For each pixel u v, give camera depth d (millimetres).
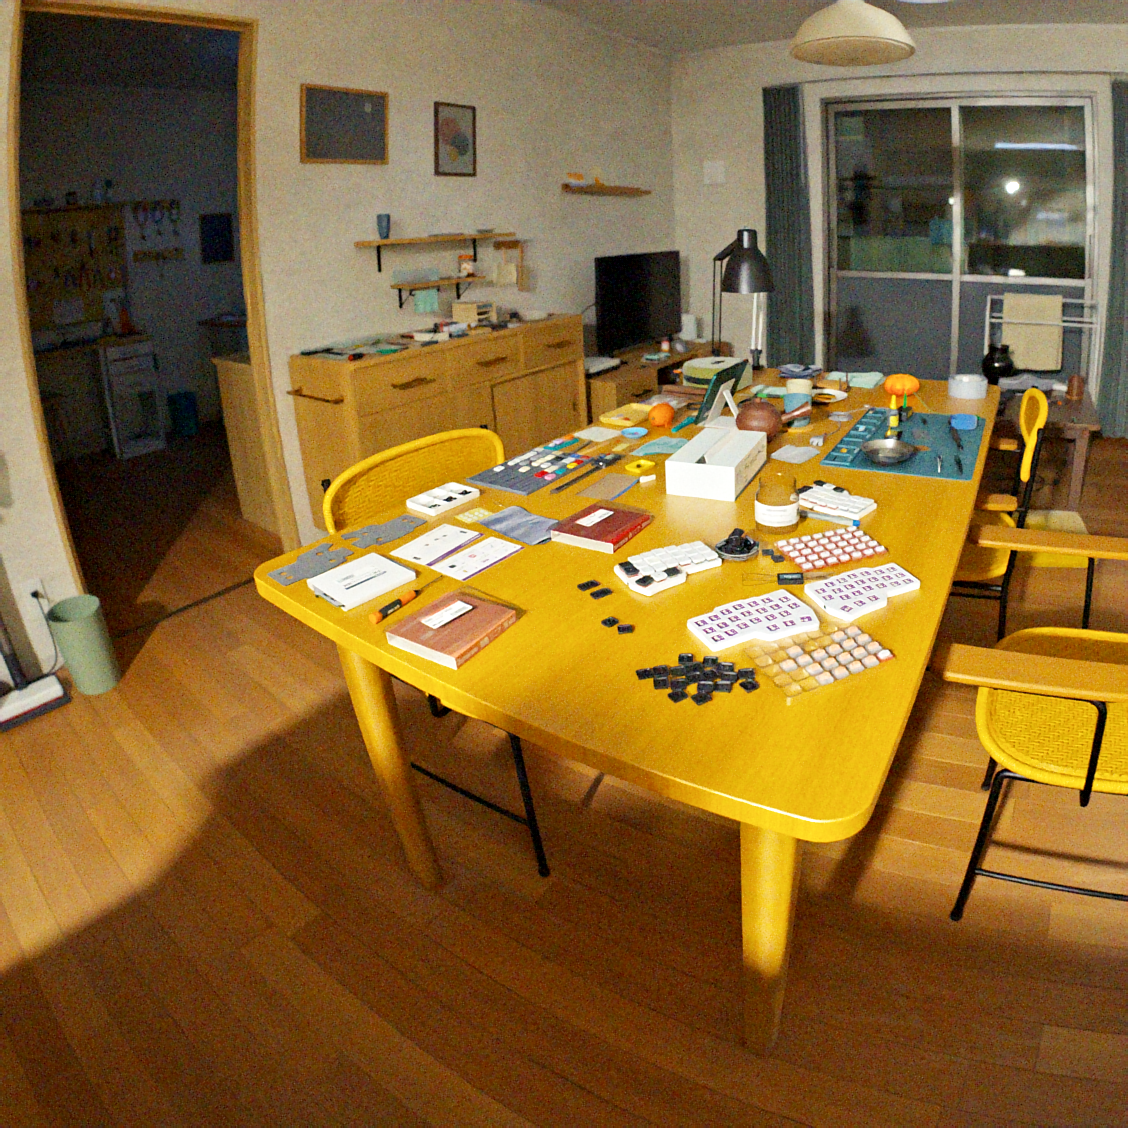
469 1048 690
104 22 2348
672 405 1807
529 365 2895
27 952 596
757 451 1302
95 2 1431
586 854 1141
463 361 2546
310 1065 599
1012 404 2857
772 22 3788
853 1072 658
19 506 1370
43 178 3033
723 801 514
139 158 3631
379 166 2568
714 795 517
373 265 2593
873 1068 660
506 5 3104
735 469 1169
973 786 1267
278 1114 504
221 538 2472
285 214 2204
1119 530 2439
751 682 671
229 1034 608
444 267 2944
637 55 4191
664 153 4582
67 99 3090
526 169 3377
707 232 4666
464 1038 707
